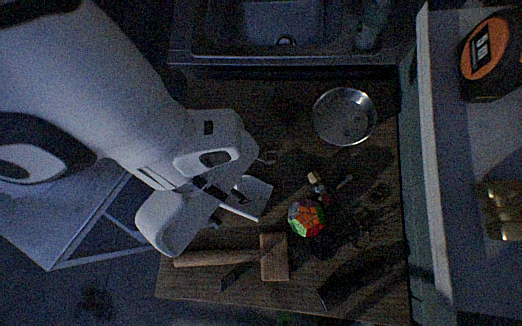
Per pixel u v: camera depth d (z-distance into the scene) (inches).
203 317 53.26
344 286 20.33
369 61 25.26
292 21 37.84
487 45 9.80
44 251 29.34
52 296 57.30
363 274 20.59
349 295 21.37
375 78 27.83
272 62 26.32
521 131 10.67
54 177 8.88
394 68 25.67
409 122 22.64
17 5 6.20
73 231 29.56
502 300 9.42
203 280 22.73
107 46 7.10
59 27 6.32
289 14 38.16
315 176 22.65
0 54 6.19
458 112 11.08
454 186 10.40
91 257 34.29
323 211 23.10
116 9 74.19
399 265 21.55
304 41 36.88
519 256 9.68
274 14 38.42
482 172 10.43
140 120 8.24
